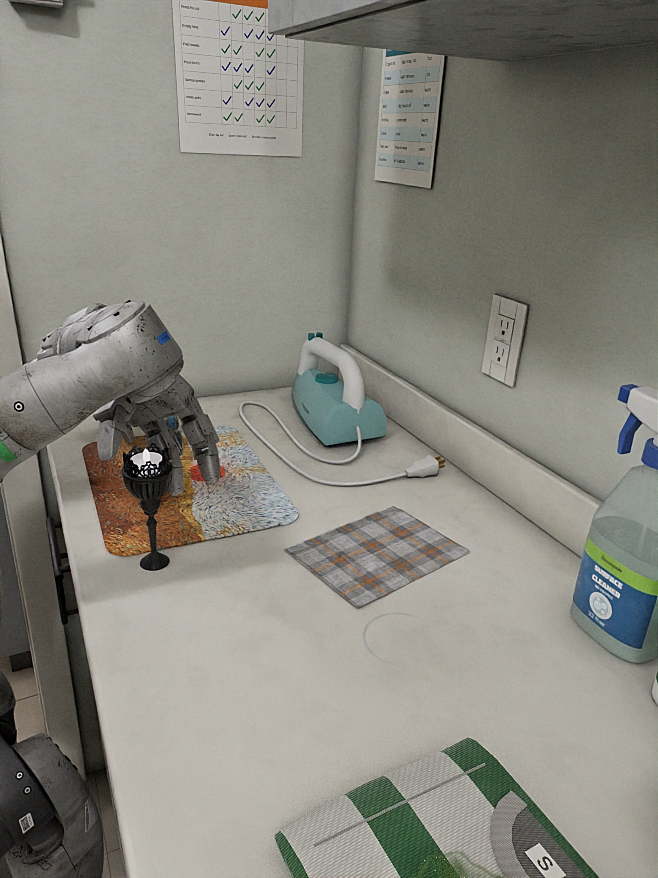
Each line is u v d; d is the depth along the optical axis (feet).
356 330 4.340
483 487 3.247
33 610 4.247
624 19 1.783
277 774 1.752
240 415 3.923
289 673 2.075
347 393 3.498
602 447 2.606
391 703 1.985
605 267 2.472
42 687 4.508
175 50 3.381
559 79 2.548
